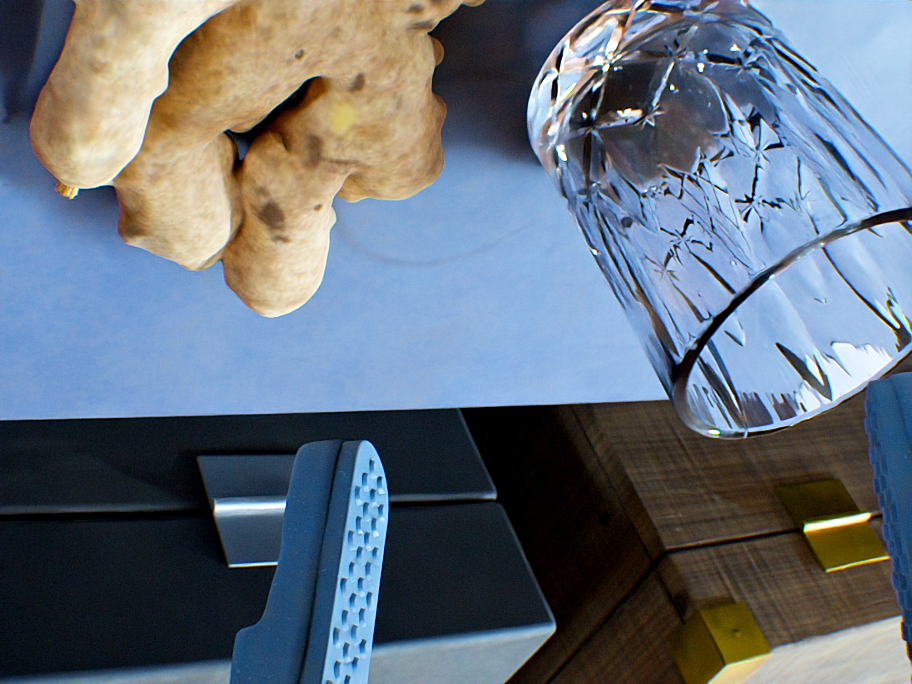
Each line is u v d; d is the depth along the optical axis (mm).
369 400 402
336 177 274
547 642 885
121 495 619
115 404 356
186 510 636
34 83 259
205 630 584
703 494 816
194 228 273
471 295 378
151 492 630
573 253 380
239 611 601
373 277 354
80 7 209
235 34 232
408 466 729
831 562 812
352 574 170
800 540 819
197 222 273
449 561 689
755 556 791
